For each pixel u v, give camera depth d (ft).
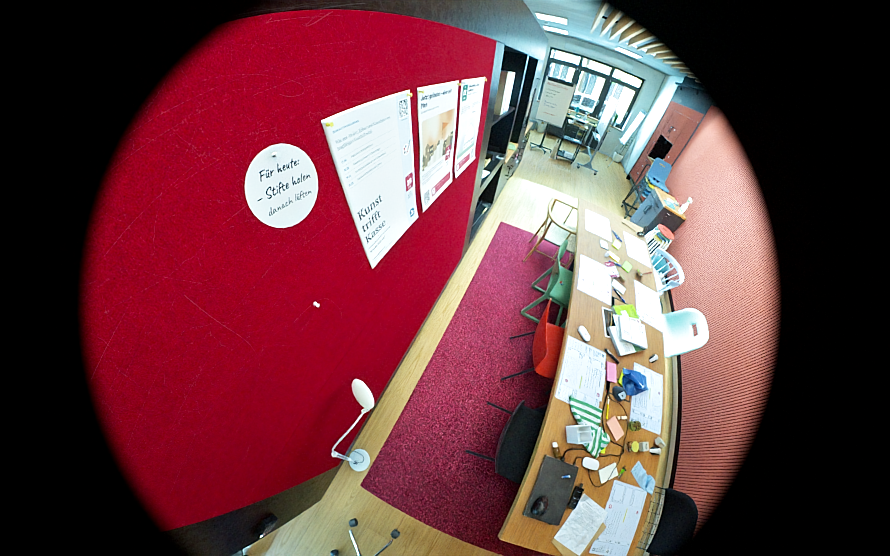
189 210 0.571
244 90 0.508
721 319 3.916
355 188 1.414
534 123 17.244
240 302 0.970
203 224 0.650
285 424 1.713
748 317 2.890
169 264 0.568
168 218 0.504
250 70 0.472
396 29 0.861
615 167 14.840
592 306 4.346
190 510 0.766
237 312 0.971
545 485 2.621
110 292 0.360
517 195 10.763
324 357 1.967
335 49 0.694
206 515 0.905
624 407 3.192
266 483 1.637
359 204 1.534
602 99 12.864
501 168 6.718
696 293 5.290
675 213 6.587
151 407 0.573
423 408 5.488
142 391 0.529
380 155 1.467
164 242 0.521
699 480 2.608
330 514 4.048
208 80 0.370
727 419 2.671
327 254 1.471
